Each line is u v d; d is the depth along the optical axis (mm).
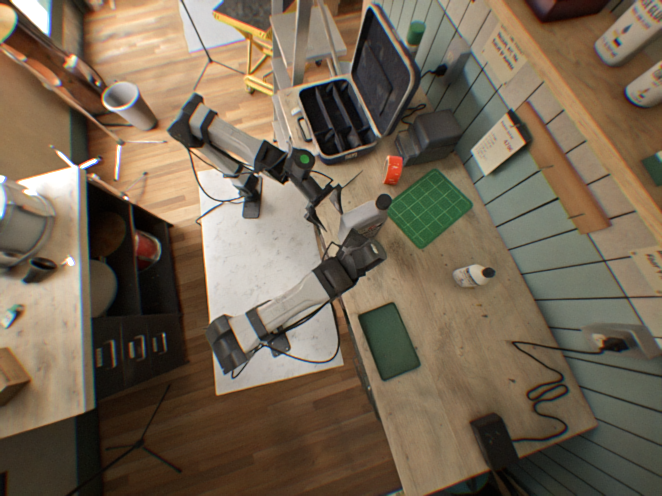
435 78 924
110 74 2167
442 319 753
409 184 883
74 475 1223
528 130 624
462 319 753
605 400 644
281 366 774
